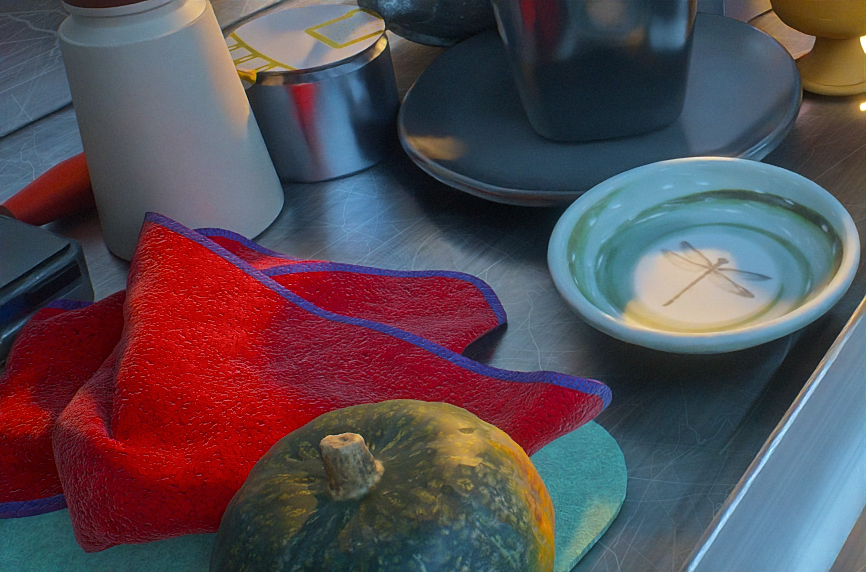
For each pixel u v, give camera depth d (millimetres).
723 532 265
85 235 422
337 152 443
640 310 358
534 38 417
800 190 390
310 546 232
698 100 479
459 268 396
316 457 254
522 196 405
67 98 509
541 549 249
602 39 418
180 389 305
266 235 418
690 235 391
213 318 335
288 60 430
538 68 425
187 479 282
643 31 420
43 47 494
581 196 387
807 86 493
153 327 322
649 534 295
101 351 351
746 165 401
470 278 387
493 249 405
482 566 236
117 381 303
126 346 317
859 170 441
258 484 248
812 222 384
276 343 334
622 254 382
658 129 453
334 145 441
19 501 304
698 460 316
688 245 387
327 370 325
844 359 316
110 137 383
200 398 304
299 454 255
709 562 259
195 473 284
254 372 319
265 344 333
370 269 380
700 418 330
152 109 380
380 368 327
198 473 284
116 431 293
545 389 309
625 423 329
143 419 295
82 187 427
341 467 239
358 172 452
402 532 232
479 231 415
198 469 285
